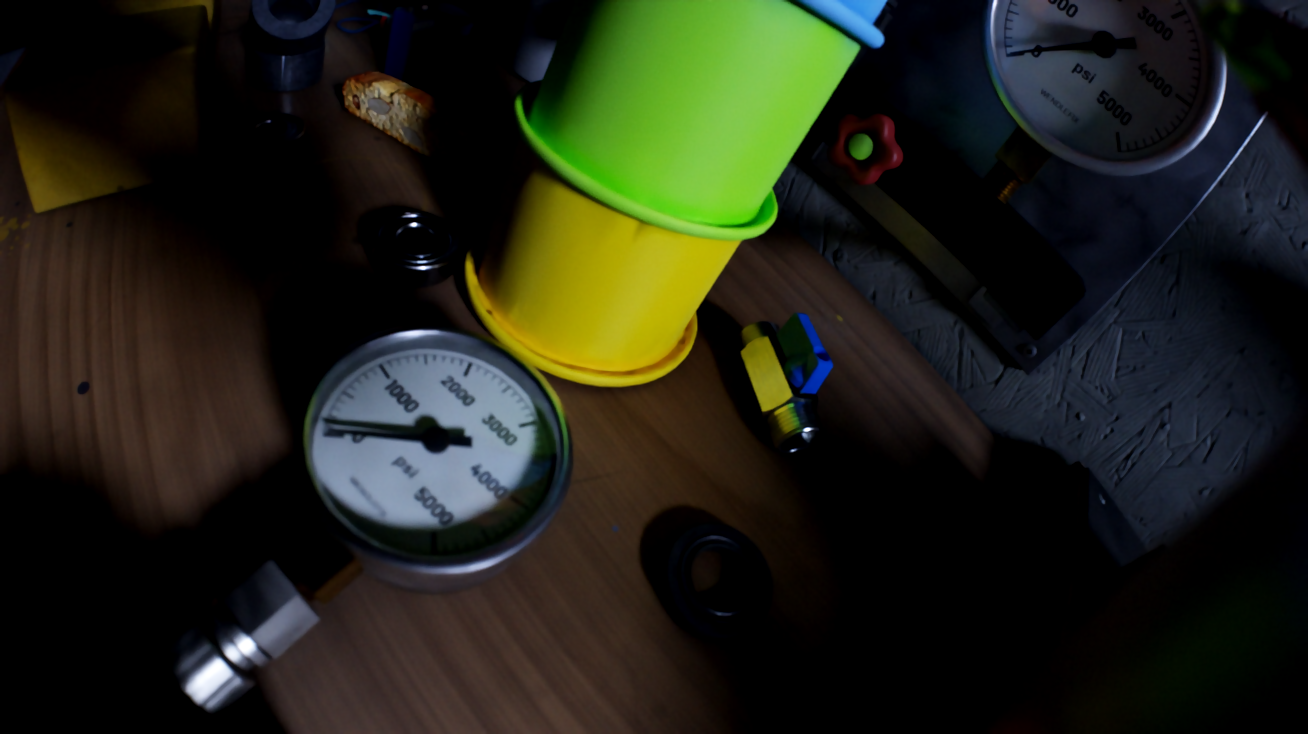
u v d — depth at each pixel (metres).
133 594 0.073
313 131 0.211
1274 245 0.132
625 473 0.163
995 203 0.180
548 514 0.109
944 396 0.286
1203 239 0.166
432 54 0.320
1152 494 0.212
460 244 0.186
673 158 0.126
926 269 0.293
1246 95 0.120
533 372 0.133
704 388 0.204
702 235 0.138
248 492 0.106
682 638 0.132
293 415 0.126
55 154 0.100
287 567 0.087
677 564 0.140
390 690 0.093
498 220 0.167
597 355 0.176
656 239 0.142
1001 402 0.279
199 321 0.127
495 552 0.098
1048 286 0.173
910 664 0.150
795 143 0.139
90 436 0.087
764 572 0.149
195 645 0.063
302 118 0.215
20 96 0.074
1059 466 0.257
